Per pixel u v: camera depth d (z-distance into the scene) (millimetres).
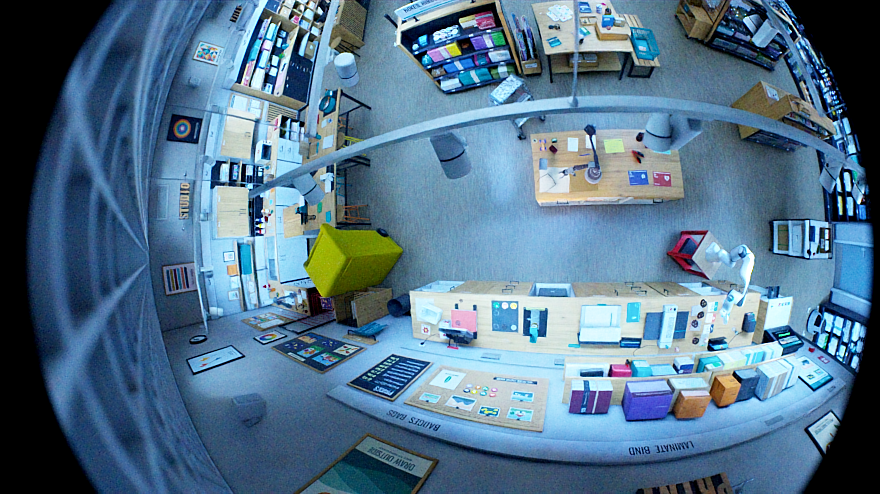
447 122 674
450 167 909
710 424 841
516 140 3232
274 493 746
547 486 908
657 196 1873
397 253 4017
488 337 2734
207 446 862
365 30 4143
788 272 1430
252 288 4213
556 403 1638
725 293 1691
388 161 4123
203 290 3303
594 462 967
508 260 3460
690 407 978
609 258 2890
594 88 2665
